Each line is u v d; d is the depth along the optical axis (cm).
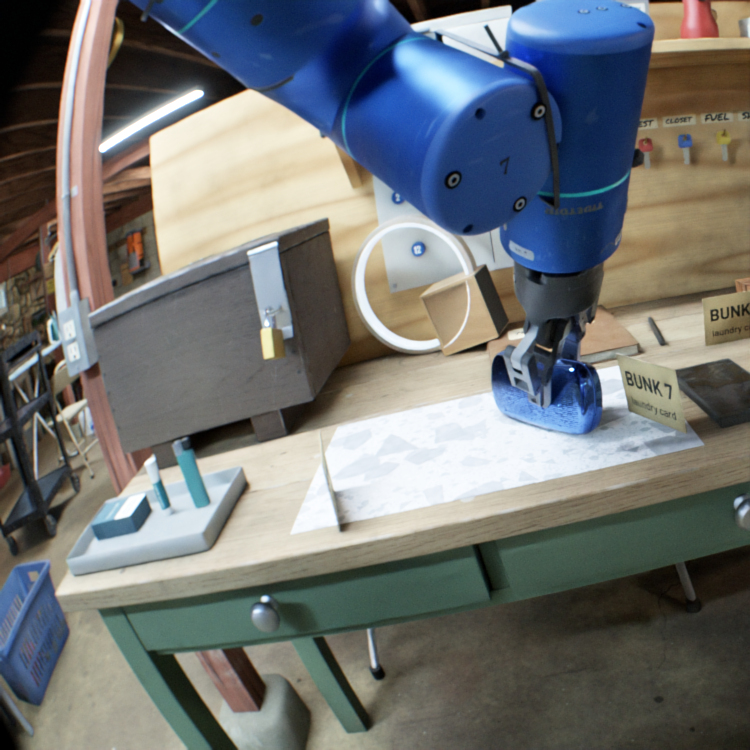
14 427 145.7
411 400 77.2
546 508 52.6
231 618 49.1
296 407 75.3
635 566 62.4
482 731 117.1
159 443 61.7
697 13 82.5
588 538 59.6
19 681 69.0
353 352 95.7
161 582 41.2
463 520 50.6
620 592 159.7
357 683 127.4
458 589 56.9
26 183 163.1
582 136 38.6
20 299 312.9
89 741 79.3
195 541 44.9
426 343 95.8
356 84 32.2
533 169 36.4
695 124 101.8
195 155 72.1
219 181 76.1
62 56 86.1
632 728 118.7
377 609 54.7
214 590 43.8
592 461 58.3
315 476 59.1
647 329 95.0
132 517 47.3
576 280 50.1
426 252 94.6
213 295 59.6
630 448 60.1
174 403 61.2
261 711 100.2
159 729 97.0
